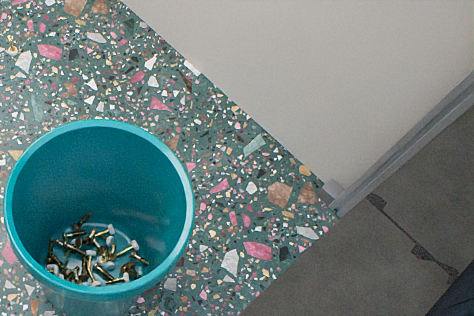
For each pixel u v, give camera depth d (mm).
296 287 2069
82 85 1273
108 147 922
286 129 1188
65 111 1255
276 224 1186
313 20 949
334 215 1192
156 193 958
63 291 809
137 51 1297
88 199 1093
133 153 915
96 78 1278
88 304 931
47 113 1253
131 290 799
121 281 1148
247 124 1248
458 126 2250
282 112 1162
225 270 1158
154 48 1300
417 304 2054
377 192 2172
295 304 2052
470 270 2014
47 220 1085
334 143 1106
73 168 974
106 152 936
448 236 2125
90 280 1148
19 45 1300
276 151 1231
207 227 1183
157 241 1037
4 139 1235
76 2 1332
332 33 937
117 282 1147
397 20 833
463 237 2125
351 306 2051
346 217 2143
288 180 1213
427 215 2148
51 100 1262
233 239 1176
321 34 955
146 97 1265
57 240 1147
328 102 1046
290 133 1187
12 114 1252
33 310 1133
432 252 2108
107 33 1310
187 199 836
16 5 1329
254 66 1134
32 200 960
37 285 1147
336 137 1091
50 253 1136
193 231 1180
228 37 1135
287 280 2076
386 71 906
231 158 1226
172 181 880
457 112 818
